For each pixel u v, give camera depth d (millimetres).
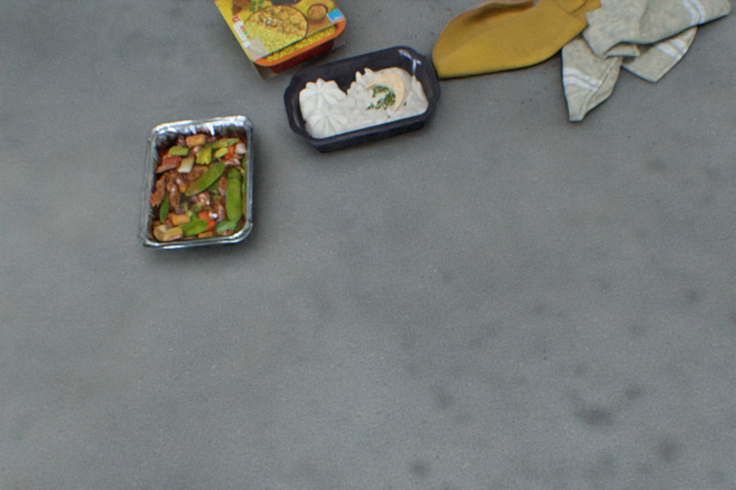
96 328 757
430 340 718
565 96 840
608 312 715
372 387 701
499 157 810
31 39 960
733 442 649
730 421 657
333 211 797
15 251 809
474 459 662
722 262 729
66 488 683
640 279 728
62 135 880
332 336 729
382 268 759
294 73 892
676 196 767
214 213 764
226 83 895
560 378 689
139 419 707
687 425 659
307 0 885
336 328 733
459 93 856
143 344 744
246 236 741
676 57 842
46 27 967
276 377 715
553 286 733
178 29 944
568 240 755
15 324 767
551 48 847
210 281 770
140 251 795
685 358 688
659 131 807
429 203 790
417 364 708
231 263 778
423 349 715
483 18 901
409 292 744
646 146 799
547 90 846
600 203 772
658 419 664
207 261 782
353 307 742
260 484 669
